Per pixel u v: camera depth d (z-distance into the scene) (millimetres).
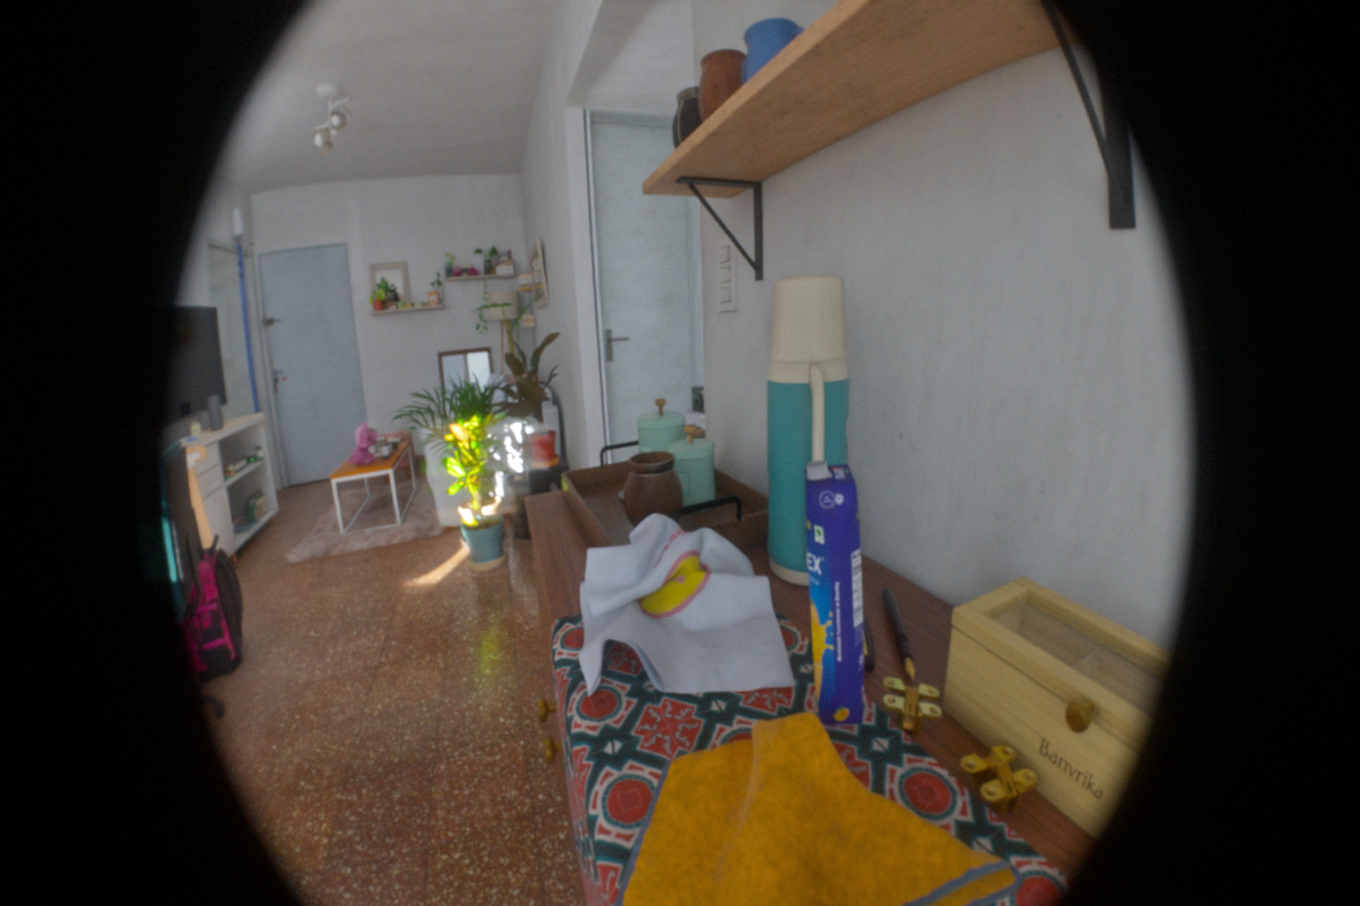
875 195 549
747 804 276
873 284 571
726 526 624
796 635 464
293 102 2672
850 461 646
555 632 493
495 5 2262
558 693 444
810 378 488
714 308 985
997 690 305
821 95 458
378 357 4779
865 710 365
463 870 1098
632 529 717
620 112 2401
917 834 250
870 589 533
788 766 276
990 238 419
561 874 1099
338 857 1085
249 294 4085
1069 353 363
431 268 4857
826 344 498
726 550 556
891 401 565
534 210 3993
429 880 1065
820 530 326
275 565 2800
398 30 2290
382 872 1069
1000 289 417
